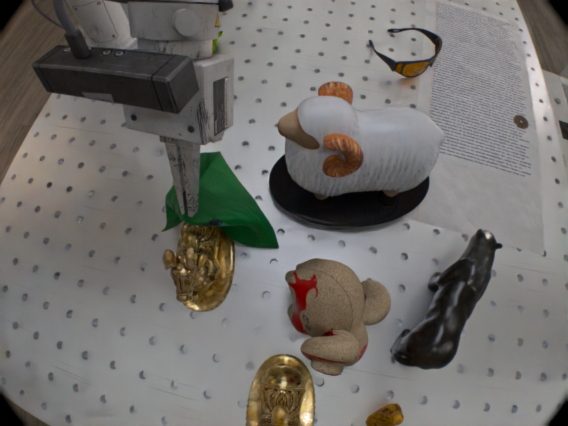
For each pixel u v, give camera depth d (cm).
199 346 41.3
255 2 68.0
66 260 45.9
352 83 58.1
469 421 36.8
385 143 34.3
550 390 37.4
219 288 43.0
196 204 35.2
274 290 44.0
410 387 38.9
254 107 56.2
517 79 58.9
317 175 36.4
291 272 37.7
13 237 47.4
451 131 53.8
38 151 53.8
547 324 41.1
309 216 45.5
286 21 65.1
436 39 58.9
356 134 33.3
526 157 51.7
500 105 56.1
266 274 44.9
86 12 50.2
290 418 32.5
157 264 45.6
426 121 34.6
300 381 35.2
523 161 51.4
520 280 44.3
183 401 38.7
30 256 46.2
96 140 54.3
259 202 49.1
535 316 41.6
